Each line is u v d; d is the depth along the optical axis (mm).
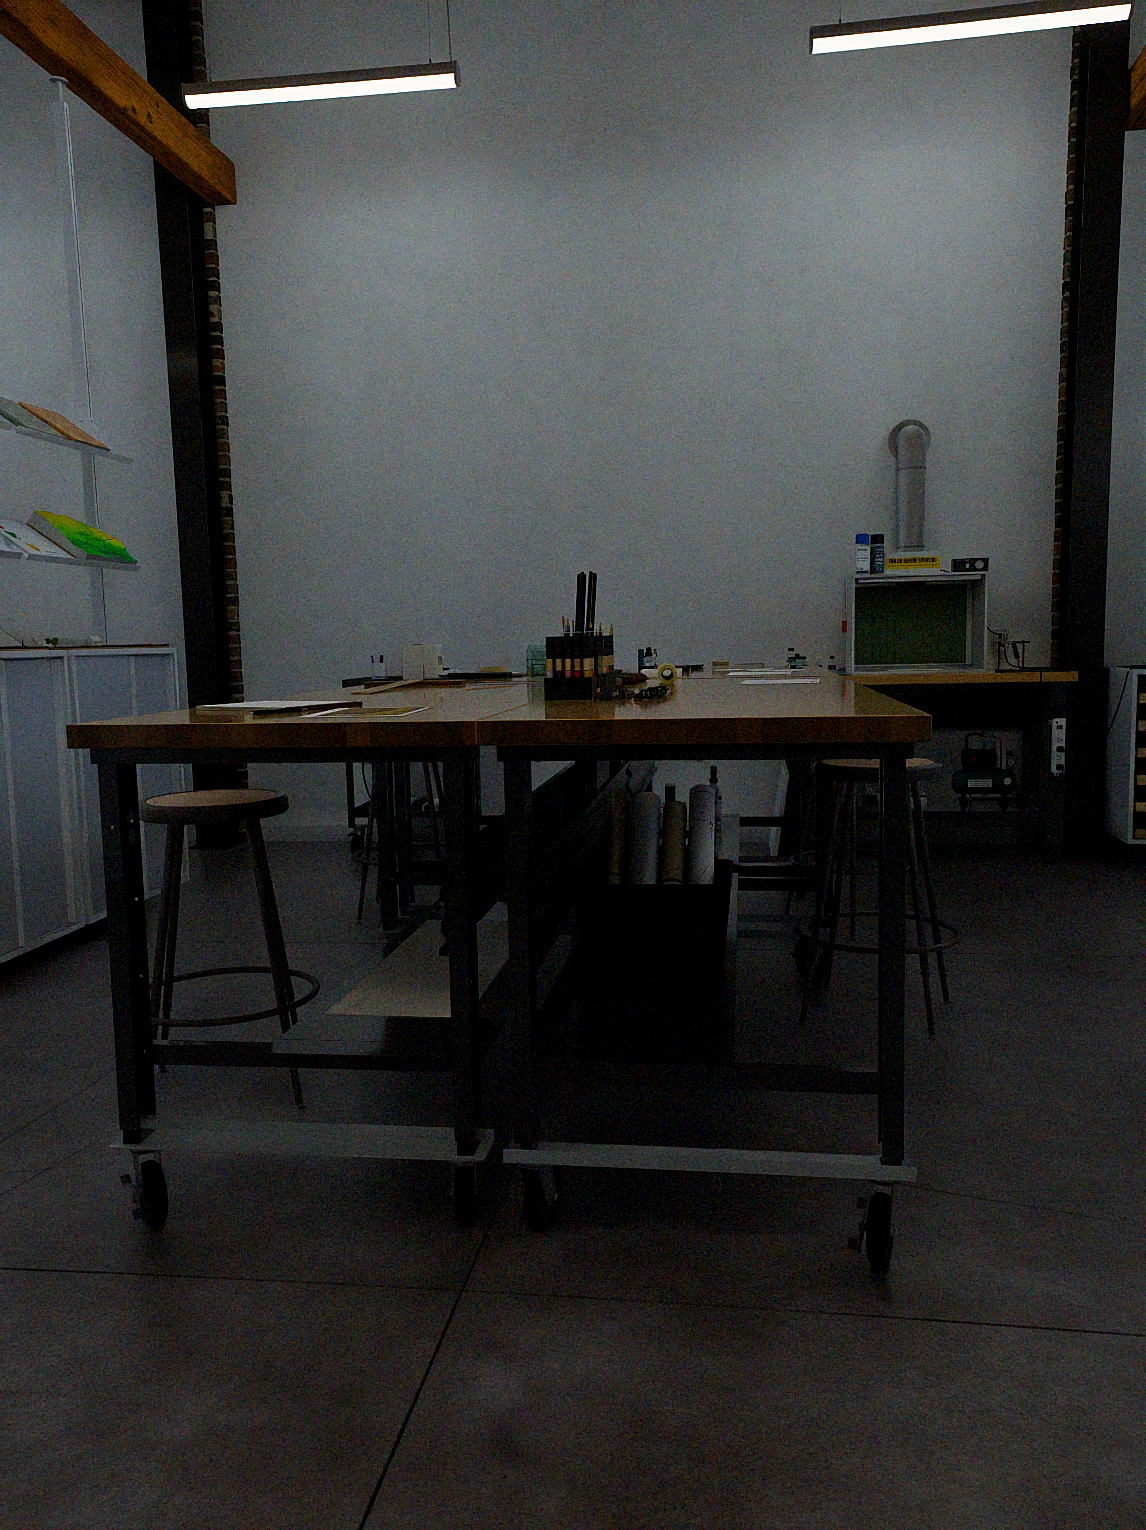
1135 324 5896
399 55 6247
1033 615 6112
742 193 6083
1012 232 5928
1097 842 5959
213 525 6607
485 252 6296
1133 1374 1826
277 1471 1649
